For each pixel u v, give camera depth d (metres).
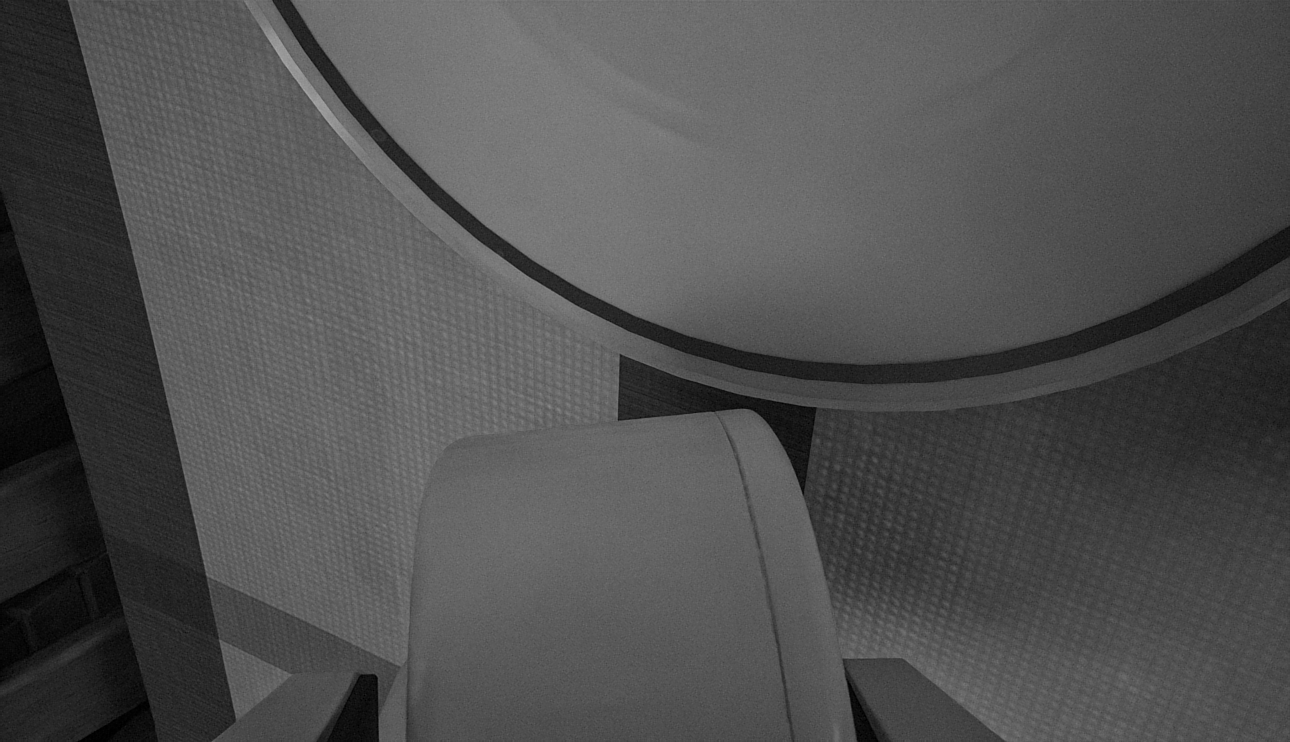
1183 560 0.199
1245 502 0.189
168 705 0.401
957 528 0.217
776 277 0.194
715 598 0.118
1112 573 0.207
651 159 0.198
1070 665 0.220
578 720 0.112
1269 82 0.148
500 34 0.200
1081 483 0.201
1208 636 0.204
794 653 0.114
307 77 0.214
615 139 0.199
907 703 0.124
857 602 0.237
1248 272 0.156
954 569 0.222
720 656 0.114
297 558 0.324
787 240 0.191
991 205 0.173
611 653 0.115
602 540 0.123
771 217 0.192
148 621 0.378
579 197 0.205
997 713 0.234
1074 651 0.218
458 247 0.217
